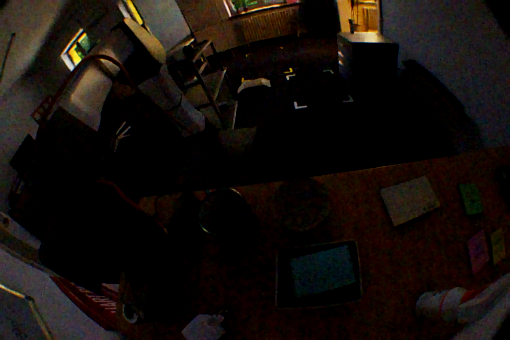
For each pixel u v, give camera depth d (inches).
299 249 10.97
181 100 14.55
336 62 83.08
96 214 5.41
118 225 6.28
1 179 71.91
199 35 131.15
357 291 8.31
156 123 99.21
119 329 10.58
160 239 8.83
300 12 108.90
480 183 7.36
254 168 56.97
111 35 6.35
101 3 80.32
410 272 7.81
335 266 8.60
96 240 4.90
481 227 5.76
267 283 10.96
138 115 121.01
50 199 114.75
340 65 67.26
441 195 9.33
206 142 19.27
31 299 4.95
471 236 6.16
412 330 5.29
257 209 14.45
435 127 42.20
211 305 10.94
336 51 92.30
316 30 120.77
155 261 8.10
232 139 24.26
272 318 9.43
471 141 24.39
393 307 7.04
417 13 25.24
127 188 72.68
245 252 12.71
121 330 10.50
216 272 12.38
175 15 66.90
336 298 8.86
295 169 52.20
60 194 4.03
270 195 14.82
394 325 6.23
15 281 5.44
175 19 67.21
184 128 16.33
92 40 112.61
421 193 9.98
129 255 7.56
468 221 6.90
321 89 71.06
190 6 92.94
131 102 154.62
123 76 10.10
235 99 71.12
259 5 112.55
